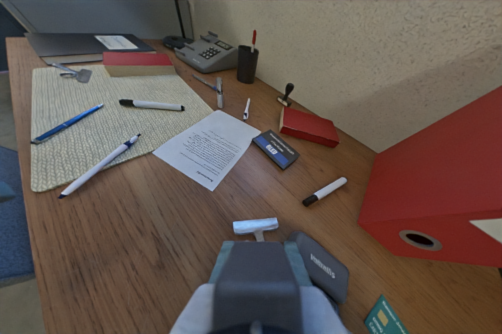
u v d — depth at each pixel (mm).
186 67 451
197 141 255
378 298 161
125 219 158
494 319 173
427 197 155
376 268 182
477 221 113
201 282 138
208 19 550
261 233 169
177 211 175
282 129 318
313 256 146
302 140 330
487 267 219
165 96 318
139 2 478
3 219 254
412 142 264
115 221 154
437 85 243
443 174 160
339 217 219
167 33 593
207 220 176
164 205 176
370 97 322
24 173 164
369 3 247
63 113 227
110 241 143
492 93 189
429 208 144
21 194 301
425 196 158
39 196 153
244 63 413
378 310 154
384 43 261
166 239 154
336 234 201
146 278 132
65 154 185
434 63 232
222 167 231
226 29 514
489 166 127
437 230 140
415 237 193
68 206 153
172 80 371
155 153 219
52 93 250
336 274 140
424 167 192
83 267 127
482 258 124
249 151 269
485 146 143
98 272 127
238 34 488
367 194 255
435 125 244
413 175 198
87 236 141
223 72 489
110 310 115
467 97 227
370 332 140
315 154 307
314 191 241
